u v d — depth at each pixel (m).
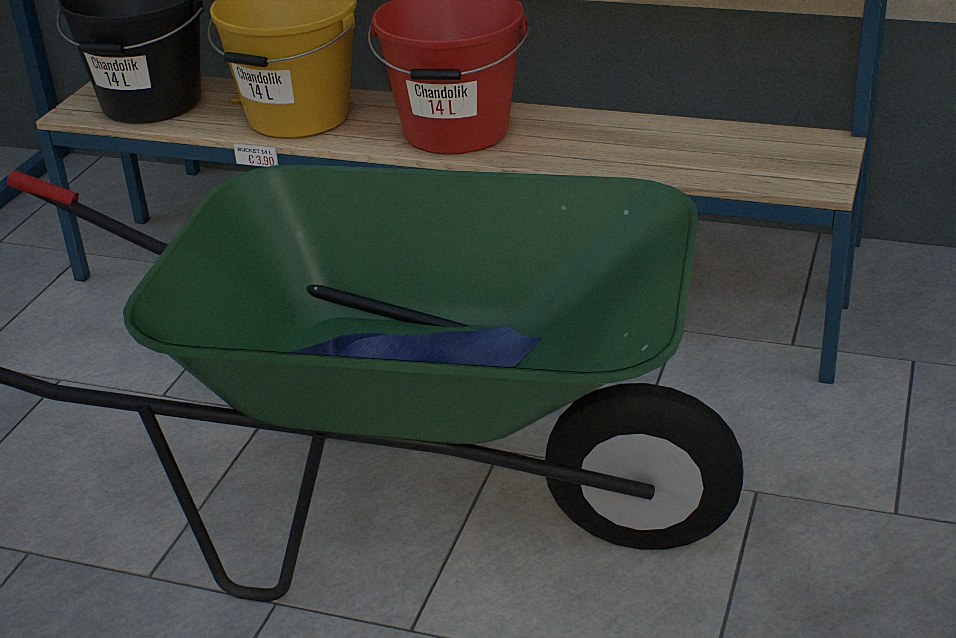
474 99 2.806
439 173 2.488
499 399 2.048
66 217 3.267
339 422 2.186
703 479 2.330
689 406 2.283
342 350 2.448
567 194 2.443
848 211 2.638
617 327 2.199
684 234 2.269
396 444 2.228
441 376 2.019
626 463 2.341
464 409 2.089
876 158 3.222
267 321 2.456
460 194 2.481
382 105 3.118
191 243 2.355
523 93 3.419
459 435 2.160
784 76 3.186
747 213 2.706
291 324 2.502
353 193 2.520
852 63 3.119
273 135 2.996
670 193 2.380
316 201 2.537
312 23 2.828
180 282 2.290
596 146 2.884
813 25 3.101
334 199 2.530
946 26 3.010
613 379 1.942
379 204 2.514
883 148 3.204
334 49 2.905
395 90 2.865
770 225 3.401
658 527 2.405
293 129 2.977
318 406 2.154
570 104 3.395
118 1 3.188
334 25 2.871
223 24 2.856
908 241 3.309
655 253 2.306
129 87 3.036
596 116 3.007
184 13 3.000
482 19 2.970
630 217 2.413
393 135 2.982
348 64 2.982
